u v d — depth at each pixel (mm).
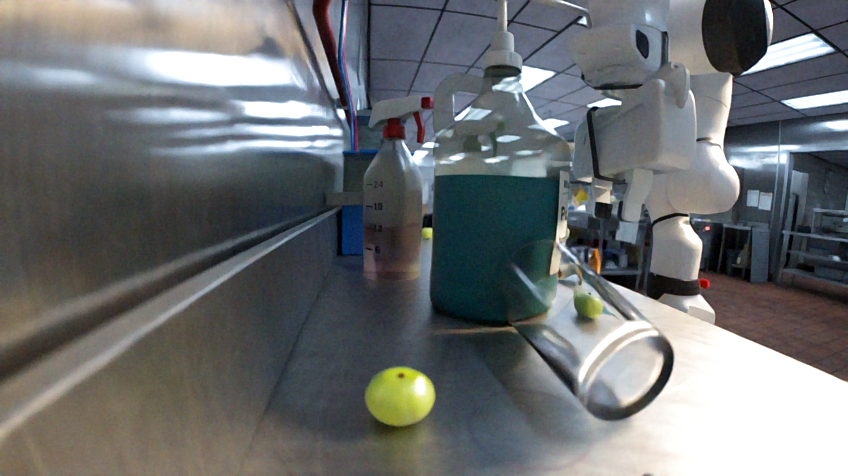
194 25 117
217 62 146
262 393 170
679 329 295
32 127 51
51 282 60
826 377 176
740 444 131
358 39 1385
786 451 118
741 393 175
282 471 129
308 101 407
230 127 176
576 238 5462
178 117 118
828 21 1474
